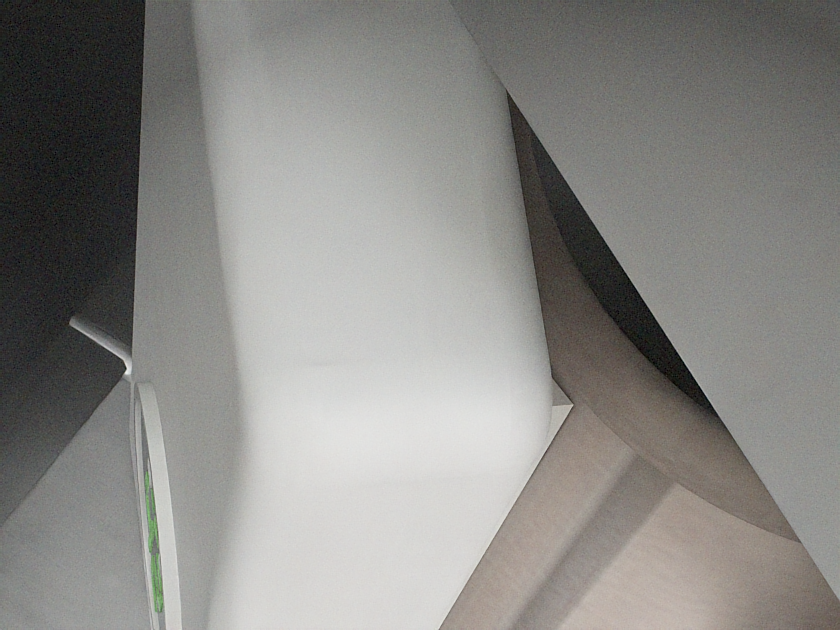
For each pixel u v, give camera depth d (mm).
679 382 292
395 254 135
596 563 180
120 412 287
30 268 272
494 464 138
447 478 139
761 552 164
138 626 280
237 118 137
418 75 139
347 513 143
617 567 179
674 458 155
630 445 158
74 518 283
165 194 178
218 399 149
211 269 144
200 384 162
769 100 75
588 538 177
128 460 286
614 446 161
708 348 92
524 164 155
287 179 135
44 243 272
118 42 256
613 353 152
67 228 274
